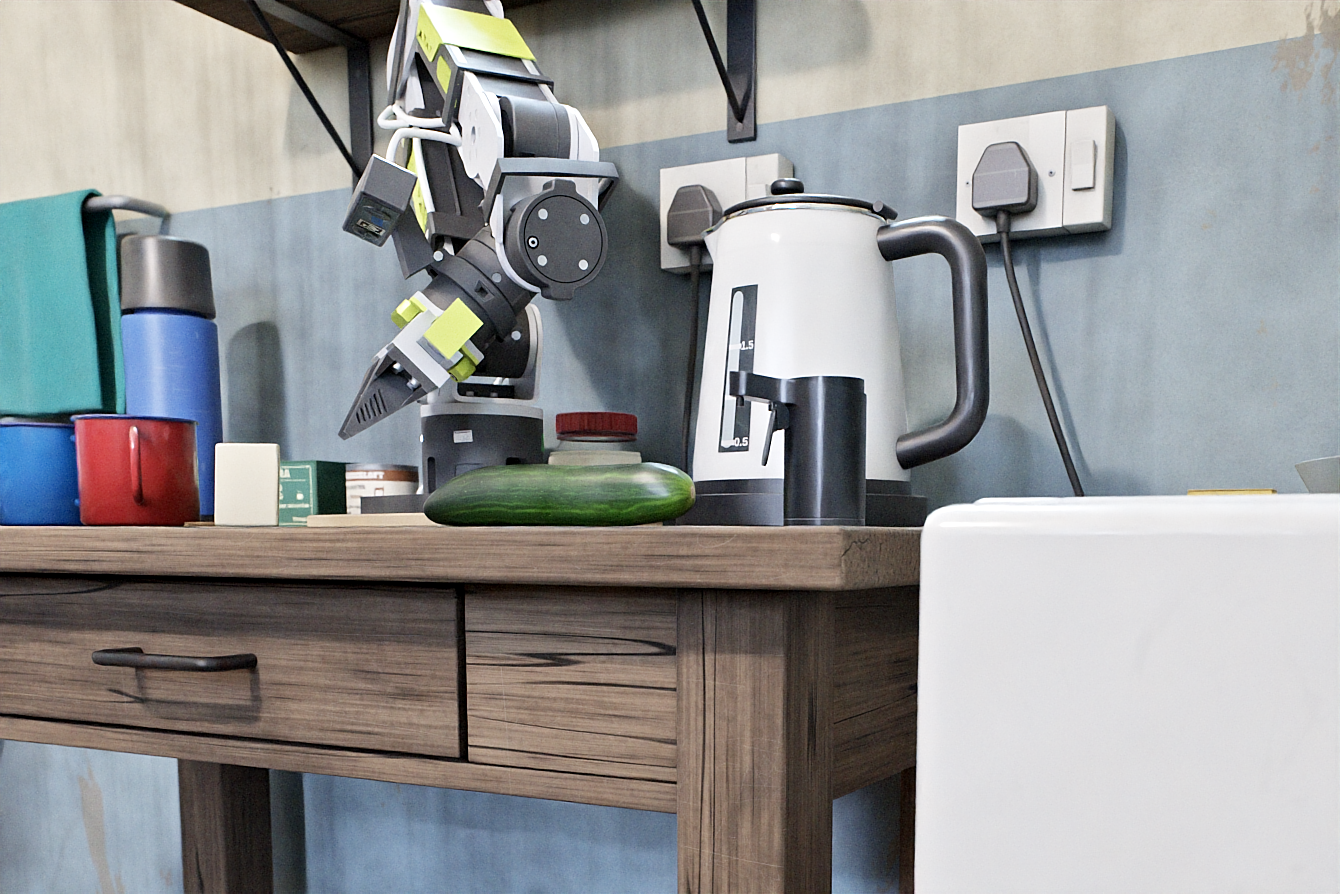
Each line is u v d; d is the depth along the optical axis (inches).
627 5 48.79
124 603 36.91
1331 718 17.49
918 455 35.68
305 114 56.25
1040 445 43.61
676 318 49.29
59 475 42.08
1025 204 40.84
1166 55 40.66
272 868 58.46
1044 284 43.01
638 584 27.26
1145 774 18.67
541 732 31.07
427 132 36.62
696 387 49.22
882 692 33.50
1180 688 18.33
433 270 36.44
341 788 59.53
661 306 49.52
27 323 60.24
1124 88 41.30
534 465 32.45
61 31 62.30
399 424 55.74
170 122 59.82
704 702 28.61
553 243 34.01
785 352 34.65
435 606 31.91
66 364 60.01
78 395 60.18
